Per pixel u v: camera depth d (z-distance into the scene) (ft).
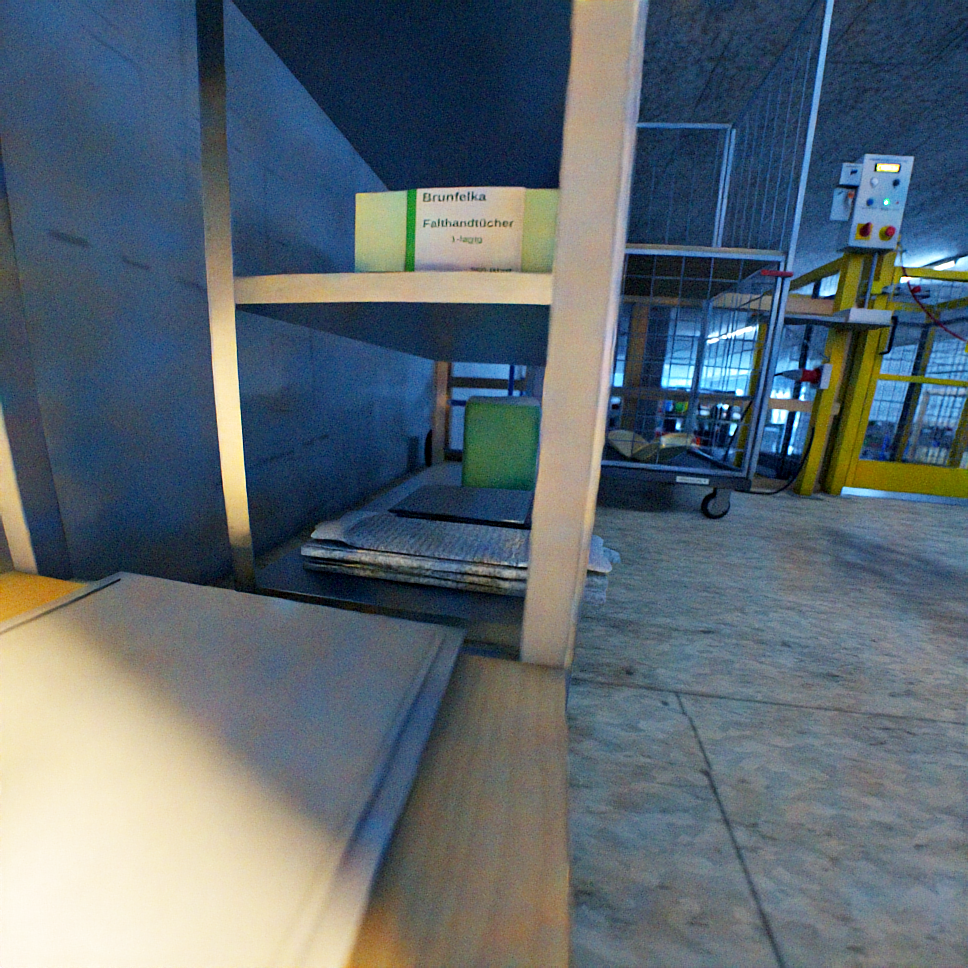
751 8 5.767
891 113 7.549
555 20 1.400
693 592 2.960
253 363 2.893
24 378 1.356
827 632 2.469
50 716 0.791
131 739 0.762
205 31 1.246
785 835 1.240
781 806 1.340
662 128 5.696
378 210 1.431
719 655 2.213
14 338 1.311
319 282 1.408
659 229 14.712
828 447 6.798
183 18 1.965
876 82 6.845
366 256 1.478
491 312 1.492
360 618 1.260
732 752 1.570
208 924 0.495
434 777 0.793
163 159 2.001
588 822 1.285
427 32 1.484
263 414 3.065
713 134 8.966
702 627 2.494
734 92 7.583
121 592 1.296
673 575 3.240
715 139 9.141
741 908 1.041
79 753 0.718
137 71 1.793
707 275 4.952
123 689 0.887
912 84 6.758
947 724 1.708
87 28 1.558
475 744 0.878
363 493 4.992
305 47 1.567
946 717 1.751
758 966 0.916
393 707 0.911
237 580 1.770
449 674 1.039
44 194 1.522
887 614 2.714
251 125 2.550
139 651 1.021
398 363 5.684
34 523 1.433
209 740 0.780
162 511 2.274
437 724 0.928
